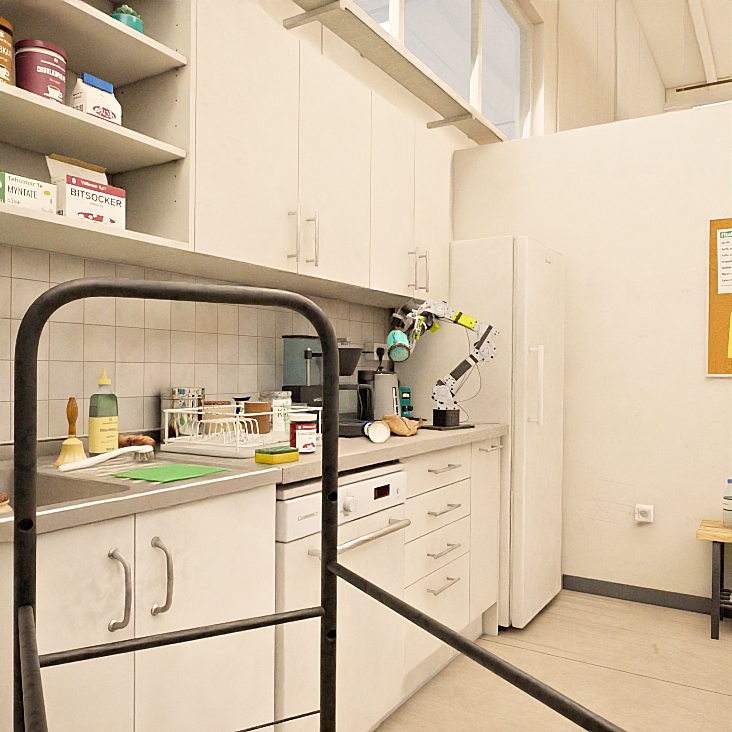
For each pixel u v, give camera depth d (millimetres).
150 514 1233
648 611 3166
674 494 3211
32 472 937
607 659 2631
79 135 1513
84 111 1474
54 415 1710
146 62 1657
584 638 2838
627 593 3316
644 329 3281
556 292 3197
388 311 3193
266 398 2202
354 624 1829
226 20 1768
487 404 2910
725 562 3097
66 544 1086
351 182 2297
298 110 2039
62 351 1727
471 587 2608
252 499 1473
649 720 2169
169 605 1222
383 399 2604
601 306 3387
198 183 1691
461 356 2973
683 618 3078
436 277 2878
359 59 2945
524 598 2844
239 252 1824
